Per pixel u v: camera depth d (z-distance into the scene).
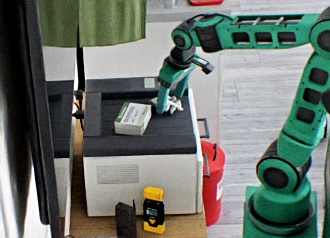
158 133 2.451
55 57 1.701
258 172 2.360
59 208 1.662
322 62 2.091
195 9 3.348
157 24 3.372
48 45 1.560
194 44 2.280
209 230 3.601
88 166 2.392
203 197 3.510
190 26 2.288
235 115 4.299
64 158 1.832
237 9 5.252
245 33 2.175
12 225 1.628
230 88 4.512
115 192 2.443
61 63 1.848
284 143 2.273
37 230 2.043
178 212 2.476
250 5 5.282
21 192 1.776
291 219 2.384
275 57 4.742
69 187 2.457
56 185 1.619
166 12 3.345
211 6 3.359
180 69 2.374
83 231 2.458
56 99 1.687
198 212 2.477
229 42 2.200
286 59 4.716
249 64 4.701
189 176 2.399
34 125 1.605
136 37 3.104
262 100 4.395
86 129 2.441
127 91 2.600
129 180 2.415
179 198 2.446
